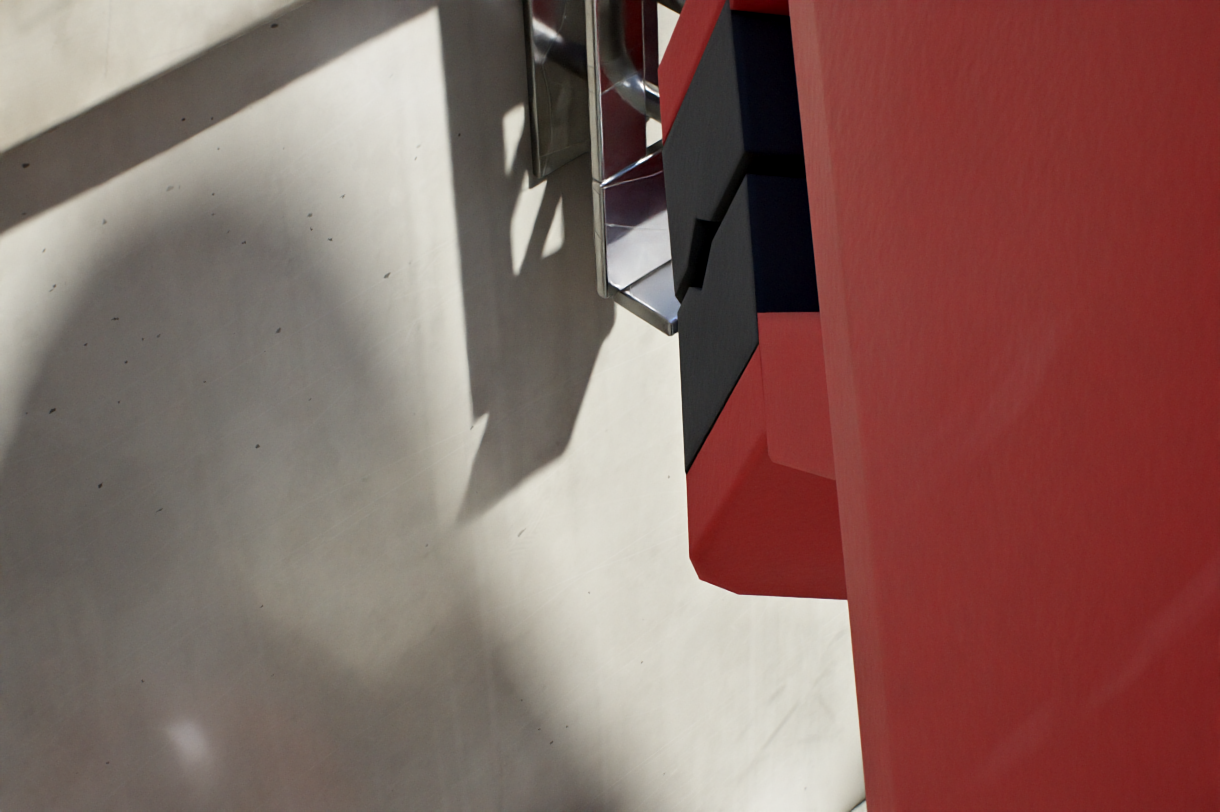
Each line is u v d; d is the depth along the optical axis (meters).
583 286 0.497
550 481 0.522
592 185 0.451
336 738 0.512
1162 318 0.052
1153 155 0.053
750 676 0.624
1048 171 0.059
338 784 0.520
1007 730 0.059
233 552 0.461
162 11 0.362
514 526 0.520
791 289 0.117
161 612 0.454
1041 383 0.058
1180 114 0.052
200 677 0.471
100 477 0.426
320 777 0.514
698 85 0.129
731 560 0.125
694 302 0.128
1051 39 0.059
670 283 0.470
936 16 0.067
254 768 0.497
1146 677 0.052
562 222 0.483
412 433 0.481
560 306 0.495
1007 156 0.061
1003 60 0.062
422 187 0.449
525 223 0.475
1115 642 0.053
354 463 0.473
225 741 0.486
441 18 0.431
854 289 0.072
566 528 0.534
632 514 0.550
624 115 0.443
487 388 0.491
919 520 0.065
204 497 0.448
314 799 0.517
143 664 0.458
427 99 0.439
